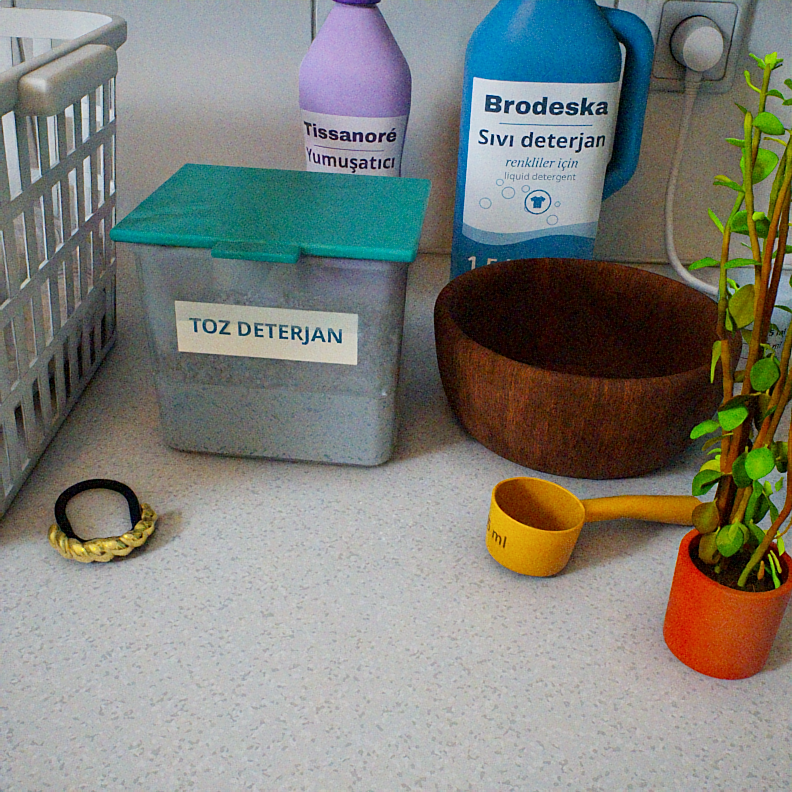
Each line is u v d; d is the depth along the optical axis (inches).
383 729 14.53
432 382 24.76
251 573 17.66
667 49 29.47
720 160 31.71
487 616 16.89
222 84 30.74
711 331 22.42
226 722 14.53
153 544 18.30
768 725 14.92
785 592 14.88
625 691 15.43
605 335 25.33
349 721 14.64
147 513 18.43
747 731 14.80
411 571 17.91
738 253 33.40
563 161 26.38
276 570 17.77
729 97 30.64
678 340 23.80
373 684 15.34
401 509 19.67
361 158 26.88
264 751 14.07
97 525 18.76
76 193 21.11
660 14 28.97
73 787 13.38
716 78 29.89
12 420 18.62
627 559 18.51
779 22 29.45
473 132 26.18
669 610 16.22
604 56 25.17
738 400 14.12
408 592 17.37
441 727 14.61
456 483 20.61
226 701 14.90
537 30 24.73
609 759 14.21
